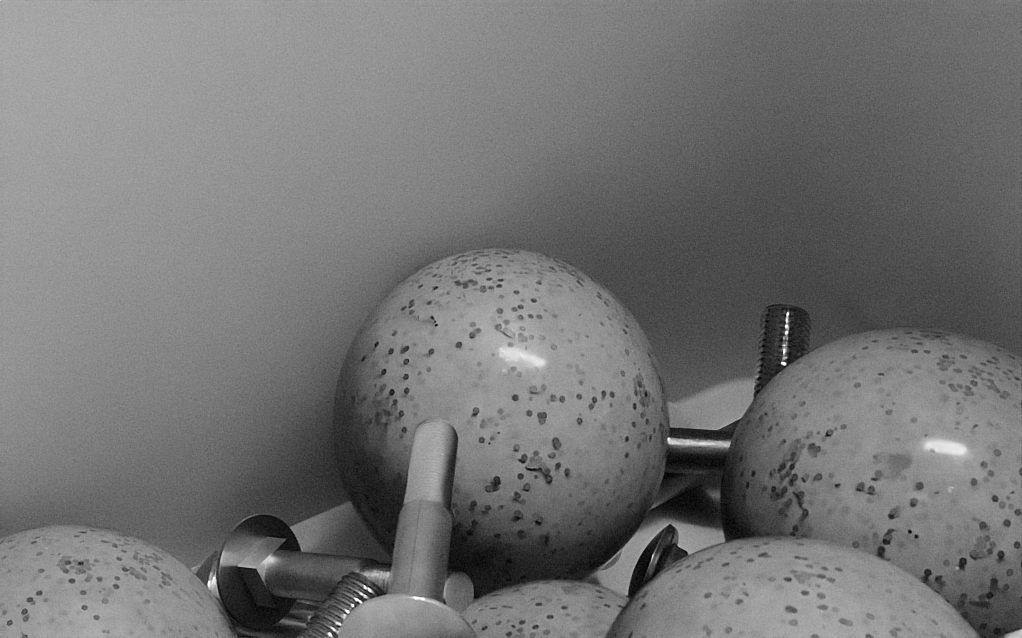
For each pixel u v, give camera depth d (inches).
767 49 19.22
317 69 16.94
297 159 17.43
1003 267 18.52
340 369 19.25
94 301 17.37
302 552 18.44
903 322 20.15
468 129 18.12
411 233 18.58
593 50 18.22
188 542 19.76
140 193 16.89
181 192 17.08
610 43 18.26
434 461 16.34
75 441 18.27
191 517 19.56
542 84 18.19
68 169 16.41
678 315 21.03
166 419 18.61
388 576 17.49
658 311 20.84
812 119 19.86
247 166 17.23
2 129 15.89
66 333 17.45
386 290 18.88
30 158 16.18
